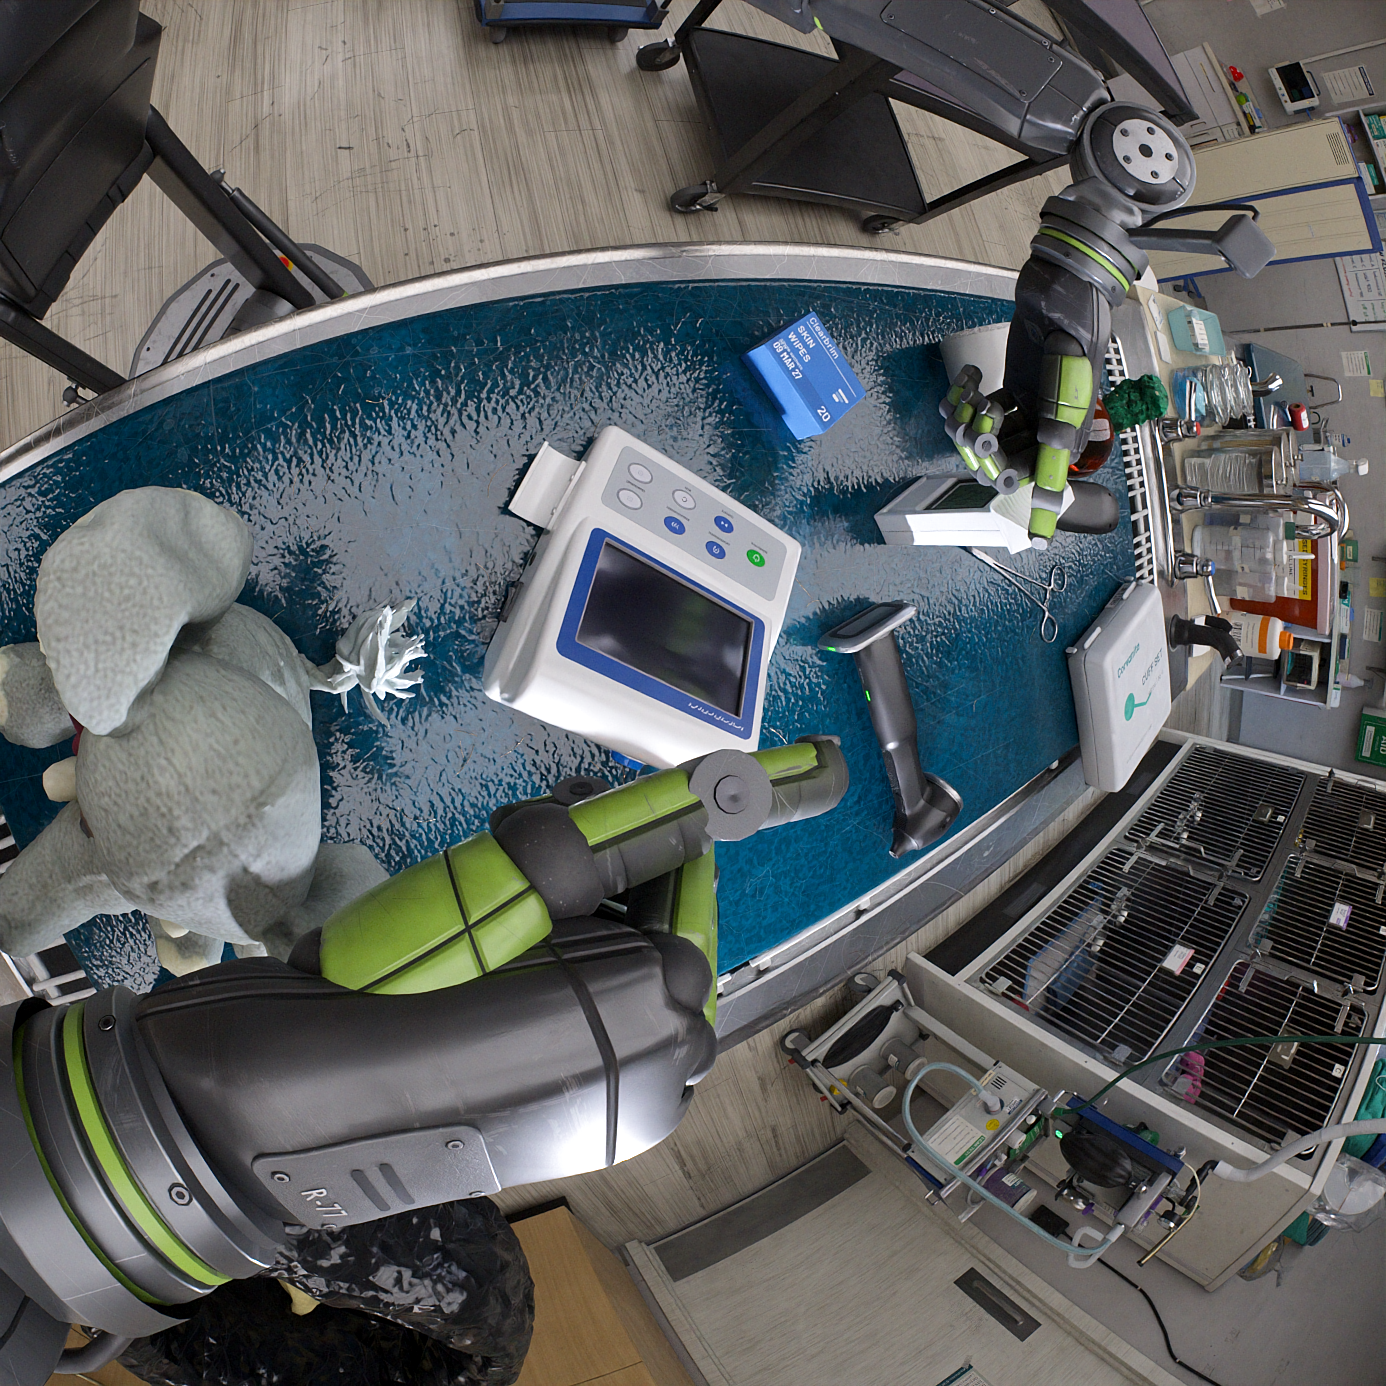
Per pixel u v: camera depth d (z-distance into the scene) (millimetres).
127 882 115
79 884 124
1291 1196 566
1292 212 1216
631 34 1110
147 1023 61
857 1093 1785
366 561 305
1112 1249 1068
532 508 334
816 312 403
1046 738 588
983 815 604
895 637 469
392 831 329
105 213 317
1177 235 177
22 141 103
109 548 106
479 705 344
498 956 88
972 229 1709
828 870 473
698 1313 1369
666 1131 104
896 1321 1171
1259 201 1317
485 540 333
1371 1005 818
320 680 288
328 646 302
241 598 275
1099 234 213
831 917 527
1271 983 1184
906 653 477
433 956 83
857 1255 1494
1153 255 1979
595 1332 952
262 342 277
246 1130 56
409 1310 358
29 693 185
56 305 660
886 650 420
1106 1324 812
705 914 111
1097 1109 1086
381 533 307
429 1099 72
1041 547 306
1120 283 230
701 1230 1754
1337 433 2144
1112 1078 1171
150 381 244
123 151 258
